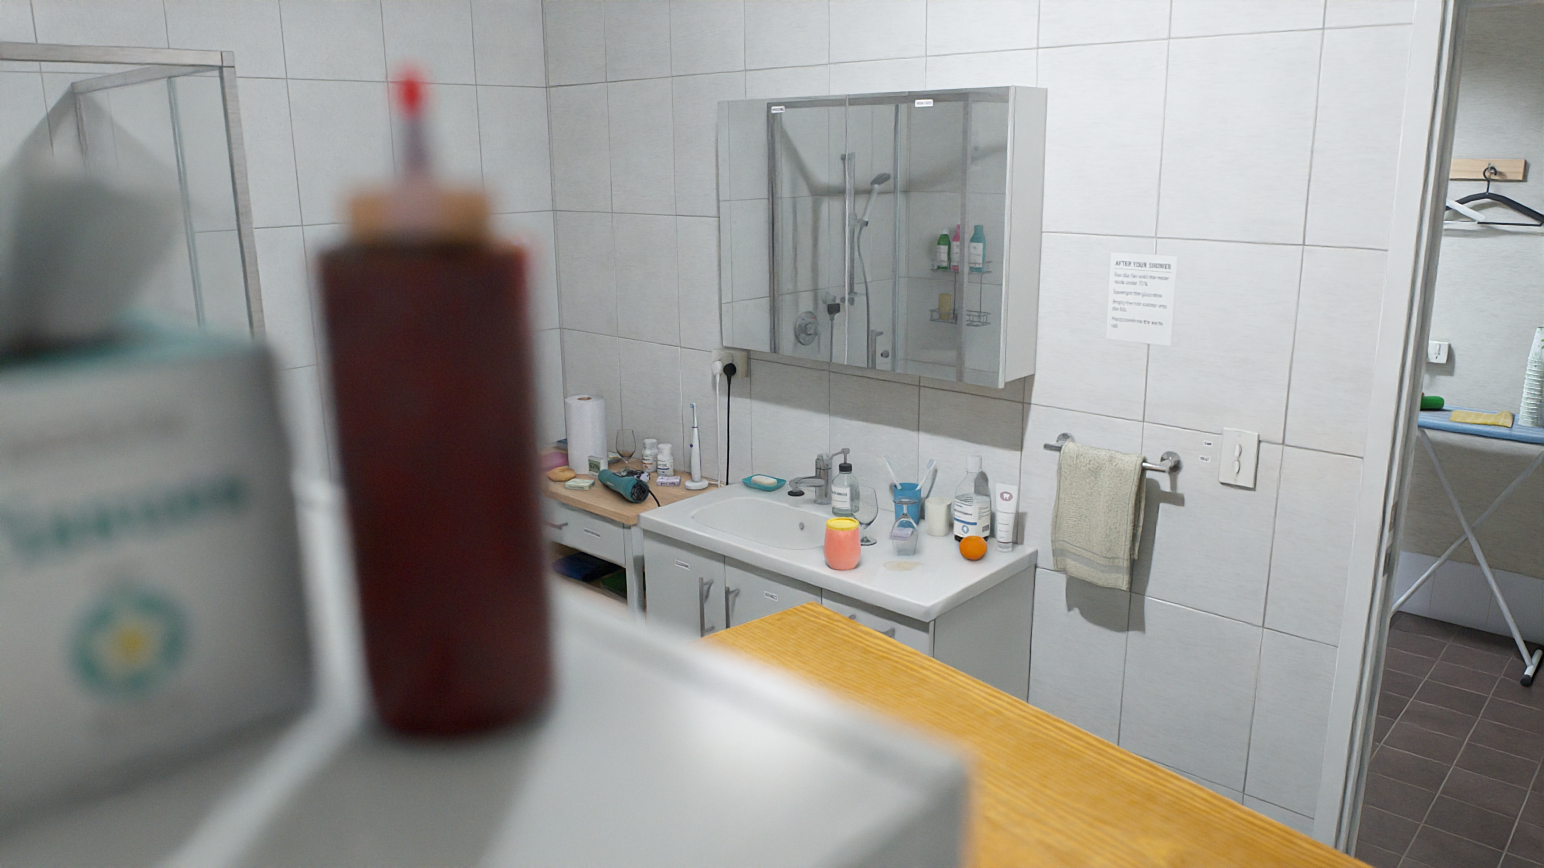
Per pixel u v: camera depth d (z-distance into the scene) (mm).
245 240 2037
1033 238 2434
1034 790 1532
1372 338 2033
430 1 3221
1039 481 2588
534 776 284
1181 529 2367
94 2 2579
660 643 362
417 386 271
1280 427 2181
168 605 283
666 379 3435
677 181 3231
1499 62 3713
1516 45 3669
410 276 264
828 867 247
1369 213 1995
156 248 309
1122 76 2264
